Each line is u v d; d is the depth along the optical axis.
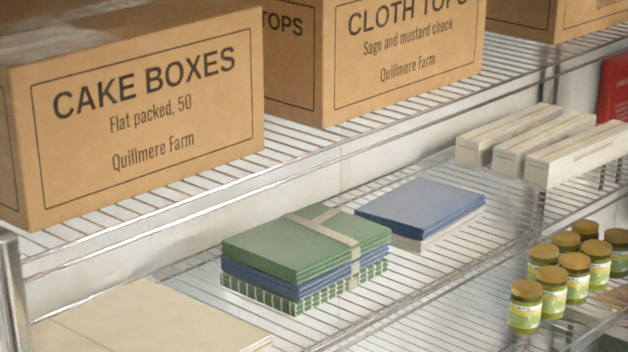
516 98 2.743
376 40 1.715
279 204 2.246
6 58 1.305
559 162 2.335
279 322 2.372
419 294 1.939
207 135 1.527
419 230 2.062
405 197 2.189
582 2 2.113
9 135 1.321
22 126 1.309
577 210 2.253
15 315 1.319
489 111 2.677
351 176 2.382
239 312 2.268
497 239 2.902
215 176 2.091
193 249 2.114
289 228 1.978
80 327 1.795
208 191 1.490
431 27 1.803
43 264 1.871
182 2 1.543
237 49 1.515
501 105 2.706
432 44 1.819
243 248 1.906
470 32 1.882
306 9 1.631
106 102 1.386
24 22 1.451
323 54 1.640
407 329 2.737
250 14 1.510
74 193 1.397
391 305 2.611
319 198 2.330
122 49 1.376
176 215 2.053
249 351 1.747
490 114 2.684
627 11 2.234
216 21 1.471
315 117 1.695
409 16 1.754
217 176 2.095
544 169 2.325
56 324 1.805
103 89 1.375
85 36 1.388
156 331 1.782
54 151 1.354
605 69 2.973
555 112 2.602
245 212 2.183
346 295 2.508
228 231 2.166
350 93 1.712
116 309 1.848
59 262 1.894
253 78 1.554
